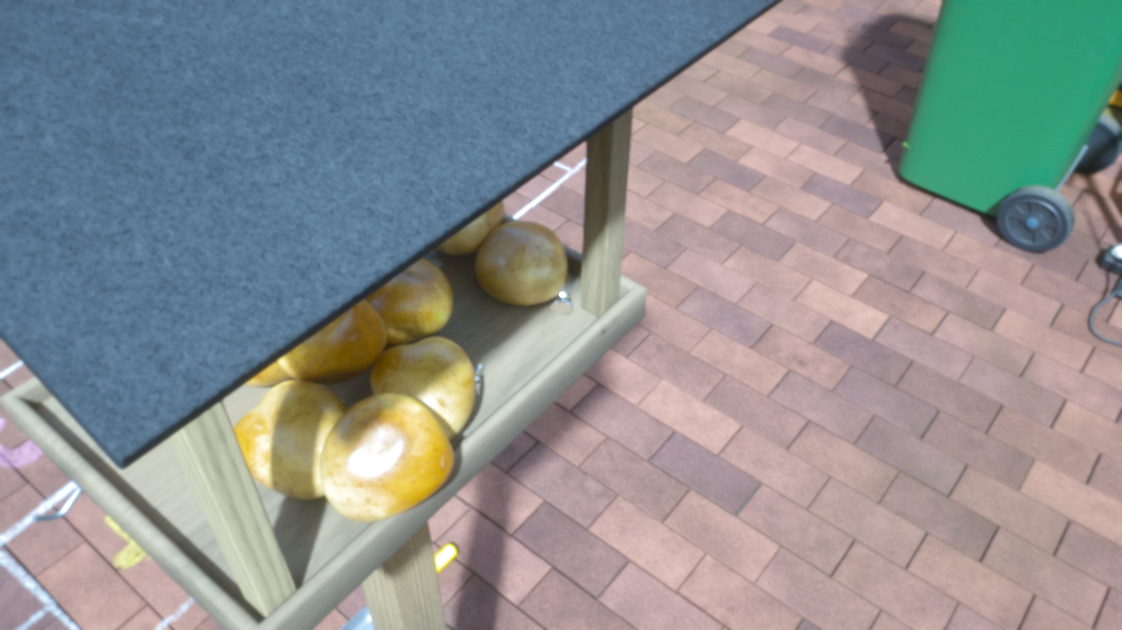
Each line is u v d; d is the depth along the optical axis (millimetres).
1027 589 1698
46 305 301
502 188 388
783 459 1898
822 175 2616
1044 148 2250
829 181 2597
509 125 407
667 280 2288
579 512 1801
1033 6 2069
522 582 1691
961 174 2432
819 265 2338
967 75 2263
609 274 717
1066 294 2272
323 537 600
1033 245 2356
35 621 1625
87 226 318
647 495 1831
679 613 1651
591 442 1924
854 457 1906
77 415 289
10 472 1852
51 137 330
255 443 592
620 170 652
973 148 2366
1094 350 2135
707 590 1683
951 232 2441
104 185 328
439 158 385
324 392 615
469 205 378
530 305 760
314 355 603
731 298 2244
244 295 326
